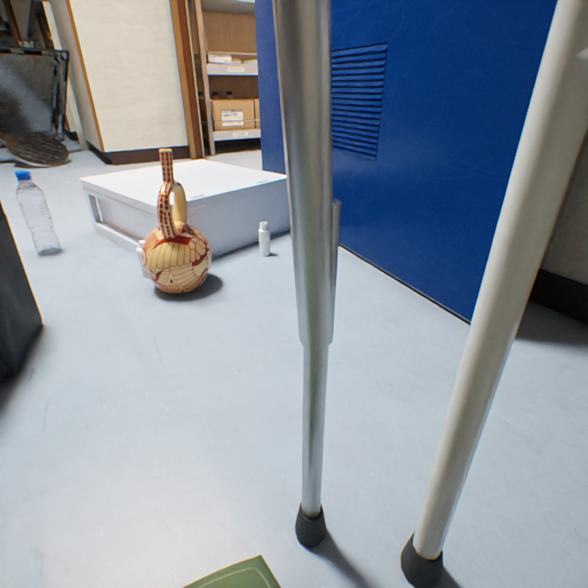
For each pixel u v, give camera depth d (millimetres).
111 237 1116
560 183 173
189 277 802
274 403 549
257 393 567
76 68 2093
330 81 173
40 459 468
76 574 358
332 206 213
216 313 767
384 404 547
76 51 1929
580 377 597
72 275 924
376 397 560
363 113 859
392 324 730
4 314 588
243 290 853
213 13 2554
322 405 295
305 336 258
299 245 217
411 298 820
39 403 551
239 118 2525
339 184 1010
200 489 433
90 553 374
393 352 654
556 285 755
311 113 173
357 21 810
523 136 176
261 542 382
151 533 390
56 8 2132
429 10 646
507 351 224
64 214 1367
